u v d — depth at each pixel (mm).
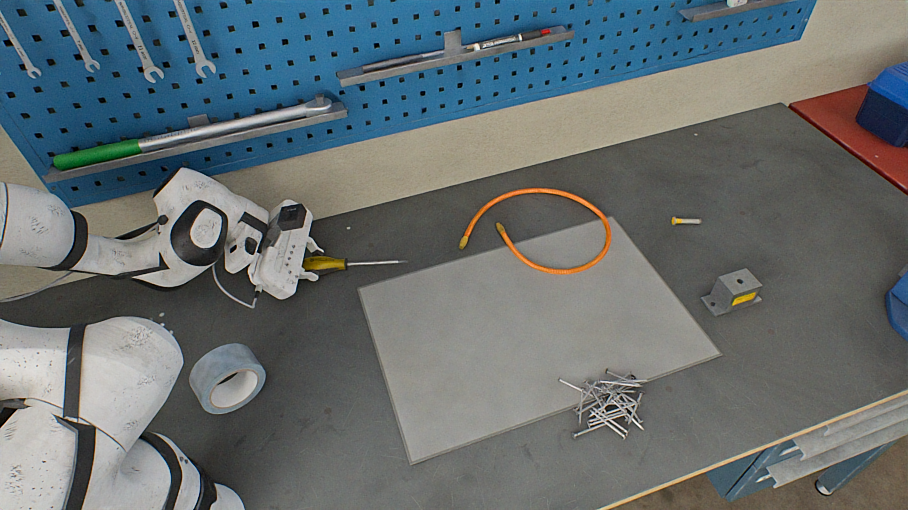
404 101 1112
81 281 1174
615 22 1144
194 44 879
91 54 877
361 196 1267
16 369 556
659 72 1270
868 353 985
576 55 1168
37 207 768
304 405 962
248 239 1009
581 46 1157
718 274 1117
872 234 1172
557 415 931
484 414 935
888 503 1616
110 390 570
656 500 1648
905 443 1730
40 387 560
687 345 1008
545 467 874
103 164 946
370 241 1218
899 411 1066
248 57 957
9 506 496
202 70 911
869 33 1433
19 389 585
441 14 1014
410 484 865
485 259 1166
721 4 1179
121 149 954
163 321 1095
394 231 1235
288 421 944
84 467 536
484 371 989
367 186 1254
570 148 1373
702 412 924
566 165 1362
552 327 1046
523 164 1360
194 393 986
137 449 667
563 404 941
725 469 1231
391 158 1222
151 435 688
